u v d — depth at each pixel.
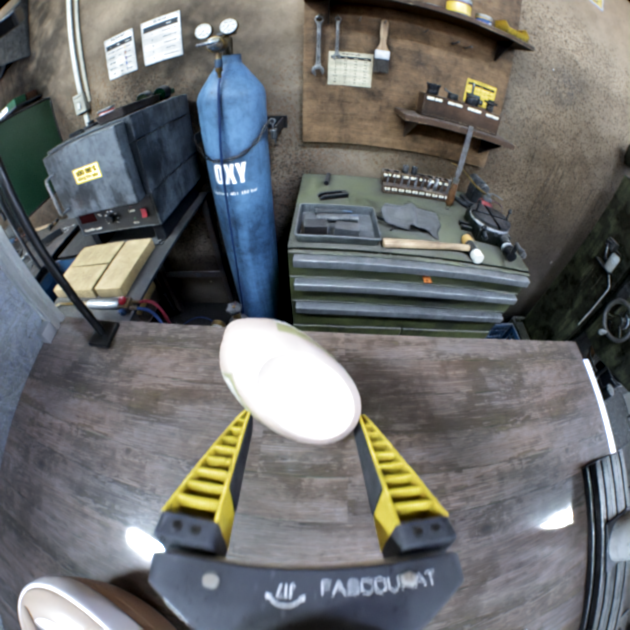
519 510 0.269
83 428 0.325
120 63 0.507
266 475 0.321
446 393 0.398
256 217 0.910
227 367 0.137
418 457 0.338
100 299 0.608
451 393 0.398
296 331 0.153
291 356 0.133
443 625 0.174
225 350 0.142
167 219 0.792
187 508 0.092
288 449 0.345
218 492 0.101
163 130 0.611
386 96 0.710
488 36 0.420
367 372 0.421
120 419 0.347
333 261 0.666
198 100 0.569
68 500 0.243
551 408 0.369
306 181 0.940
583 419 0.346
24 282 0.329
